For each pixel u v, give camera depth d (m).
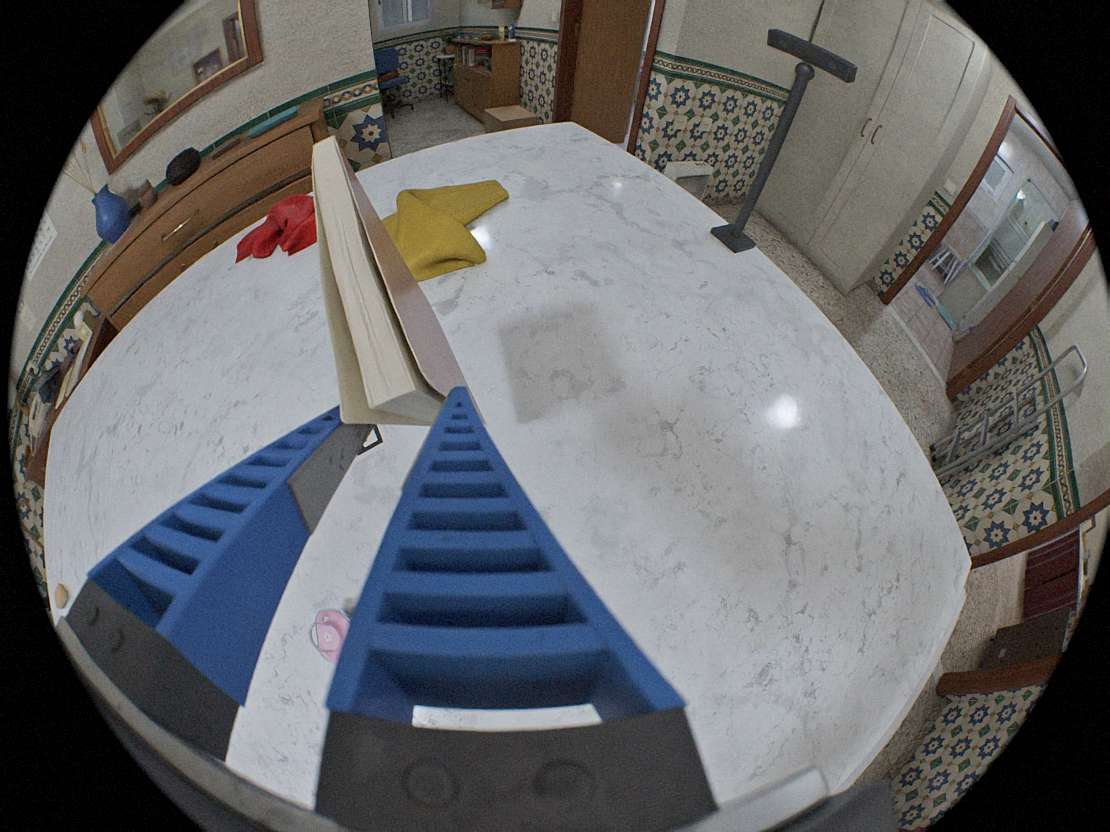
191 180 0.391
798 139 1.486
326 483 0.069
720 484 0.323
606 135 2.346
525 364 0.369
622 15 1.377
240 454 0.290
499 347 0.376
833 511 0.315
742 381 0.382
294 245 0.446
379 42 2.080
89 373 0.290
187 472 0.267
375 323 0.082
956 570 0.270
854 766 0.157
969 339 1.561
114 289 0.354
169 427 0.287
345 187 0.085
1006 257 1.163
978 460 0.835
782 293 0.469
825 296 1.762
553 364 0.371
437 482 0.059
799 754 0.185
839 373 0.407
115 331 0.488
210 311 0.382
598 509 0.306
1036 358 0.648
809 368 0.404
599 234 0.484
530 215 0.496
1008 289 1.158
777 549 0.295
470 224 0.478
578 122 2.146
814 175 1.544
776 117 1.485
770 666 0.239
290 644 0.214
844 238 1.591
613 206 0.527
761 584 0.278
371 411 0.095
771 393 0.379
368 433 0.097
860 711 0.198
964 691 0.461
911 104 0.680
